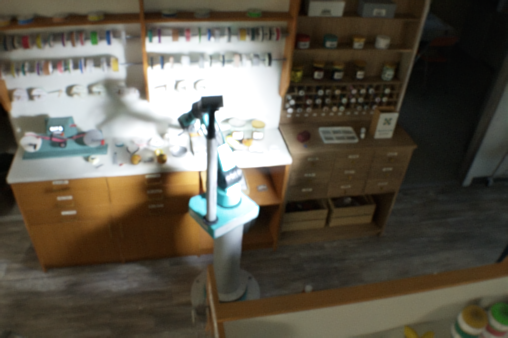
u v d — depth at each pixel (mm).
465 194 4104
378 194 3552
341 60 2973
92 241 2960
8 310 2798
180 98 2780
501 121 3760
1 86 2399
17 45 2283
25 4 2217
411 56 2919
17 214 3504
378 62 3037
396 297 1510
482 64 6751
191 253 3288
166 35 2430
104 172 2578
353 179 3091
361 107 3122
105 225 2889
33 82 2508
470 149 4036
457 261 3423
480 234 3682
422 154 4586
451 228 3721
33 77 2489
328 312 1479
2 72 2344
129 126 2836
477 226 3760
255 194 3122
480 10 6526
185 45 2561
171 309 2926
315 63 2859
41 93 2520
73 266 3139
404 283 1498
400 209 3876
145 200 2818
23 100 2523
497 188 4213
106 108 2720
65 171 2557
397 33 2916
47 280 3023
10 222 3427
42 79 2509
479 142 3901
